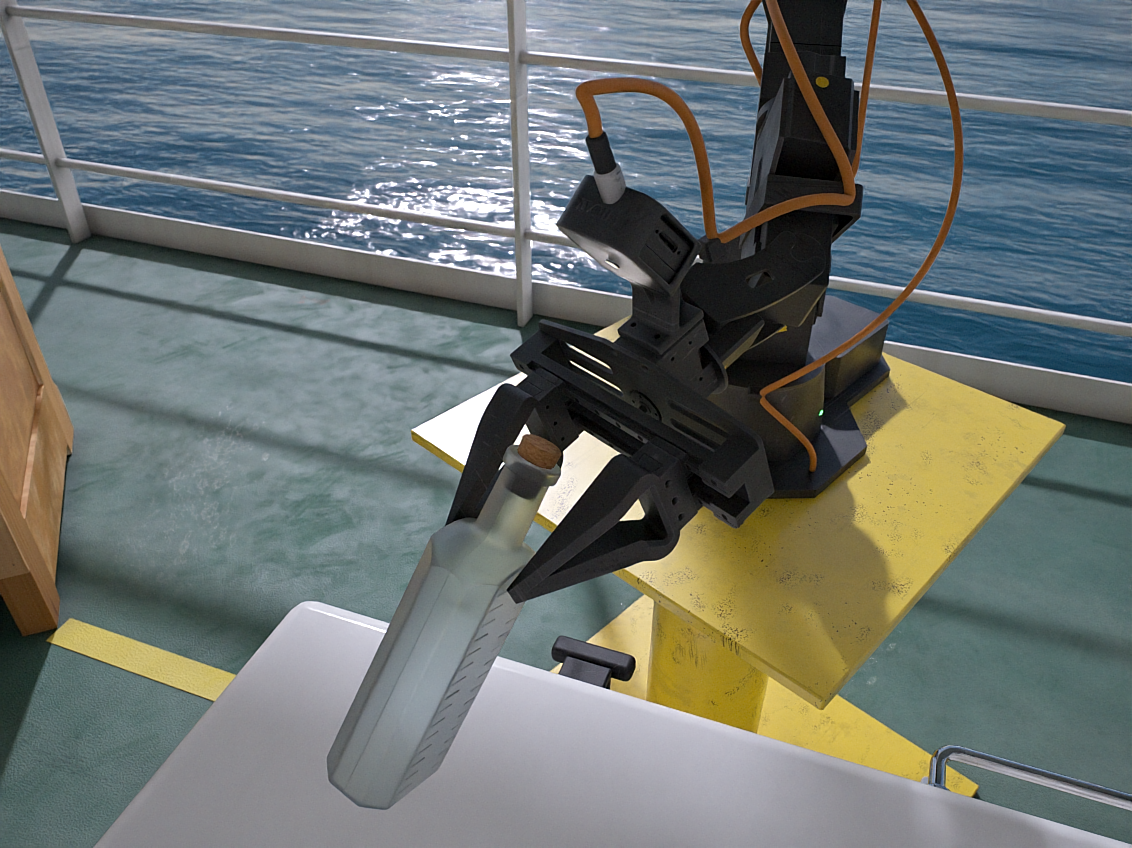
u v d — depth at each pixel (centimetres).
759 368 75.2
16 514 132.2
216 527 159.2
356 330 216.9
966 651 137.1
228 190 229.4
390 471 172.5
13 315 158.1
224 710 55.7
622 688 129.6
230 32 203.9
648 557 40.0
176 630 139.7
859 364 86.3
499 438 42.4
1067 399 188.4
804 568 67.5
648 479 37.4
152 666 133.8
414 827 49.5
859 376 87.6
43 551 141.7
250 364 204.0
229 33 204.3
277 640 60.4
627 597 146.0
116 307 226.0
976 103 159.1
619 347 41.6
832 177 46.7
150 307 226.1
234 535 157.5
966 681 132.5
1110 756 122.1
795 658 60.5
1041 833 49.3
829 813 50.3
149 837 48.9
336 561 152.4
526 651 136.8
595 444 80.1
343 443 179.7
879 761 120.0
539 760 53.0
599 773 52.3
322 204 221.4
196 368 202.5
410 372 201.5
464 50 187.1
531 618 142.2
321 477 170.9
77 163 243.0
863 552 69.0
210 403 191.1
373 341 212.7
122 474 171.2
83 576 149.1
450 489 168.2
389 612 143.1
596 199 36.6
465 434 81.2
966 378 193.7
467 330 217.2
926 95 161.4
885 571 67.3
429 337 214.3
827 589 65.8
